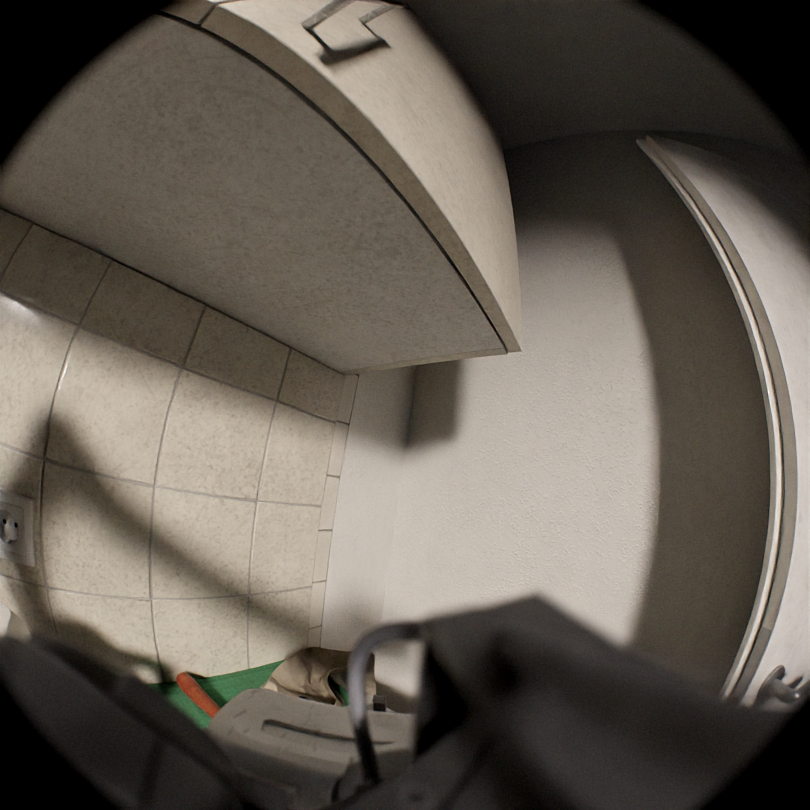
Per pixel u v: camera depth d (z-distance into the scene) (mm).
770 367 149
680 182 227
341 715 100
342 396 529
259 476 379
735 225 160
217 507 321
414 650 543
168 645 219
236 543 339
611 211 514
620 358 465
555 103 508
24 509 95
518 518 513
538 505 498
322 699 281
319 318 329
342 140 111
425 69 156
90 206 96
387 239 196
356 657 59
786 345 122
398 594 608
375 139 111
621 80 277
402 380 690
